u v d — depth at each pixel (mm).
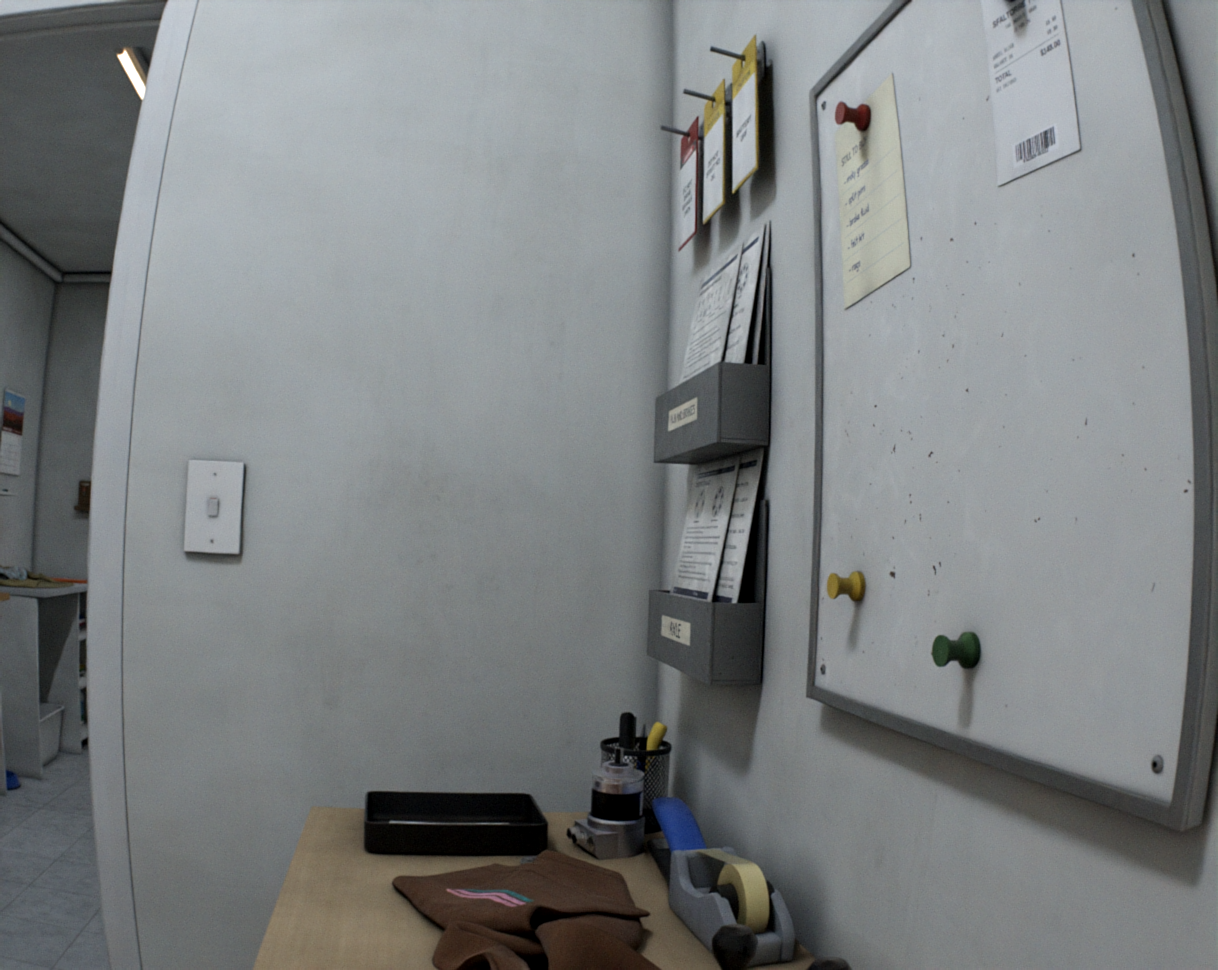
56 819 3346
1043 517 449
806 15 803
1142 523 372
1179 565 346
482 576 1223
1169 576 352
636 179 1285
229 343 1184
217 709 1157
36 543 5074
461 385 1231
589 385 1259
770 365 894
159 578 1154
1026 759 441
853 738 678
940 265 558
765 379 887
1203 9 318
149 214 1173
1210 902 306
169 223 1177
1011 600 473
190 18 1192
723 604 869
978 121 507
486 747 1211
